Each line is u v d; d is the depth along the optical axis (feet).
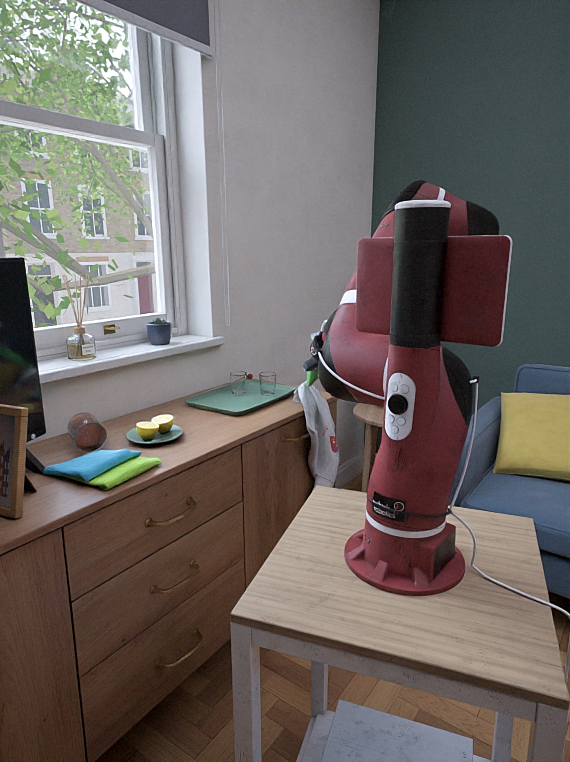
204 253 6.176
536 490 6.284
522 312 8.110
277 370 7.567
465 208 3.676
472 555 3.157
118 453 3.972
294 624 2.591
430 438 2.780
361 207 8.886
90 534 3.559
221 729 4.874
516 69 7.538
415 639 2.492
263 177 6.736
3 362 3.872
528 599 2.772
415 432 2.761
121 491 3.699
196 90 5.765
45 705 3.471
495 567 3.042
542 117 7.467
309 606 2.717
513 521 3.543
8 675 3.229
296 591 2.834
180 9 5.294
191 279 6.385
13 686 3.267
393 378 2.781
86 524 3.522
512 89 7.612
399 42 8.383
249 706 2.768
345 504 3.777
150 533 4.001
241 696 2.771
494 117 7.811
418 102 8.390
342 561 3.099
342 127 8.070
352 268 8.928
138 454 4.122
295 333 7.809
